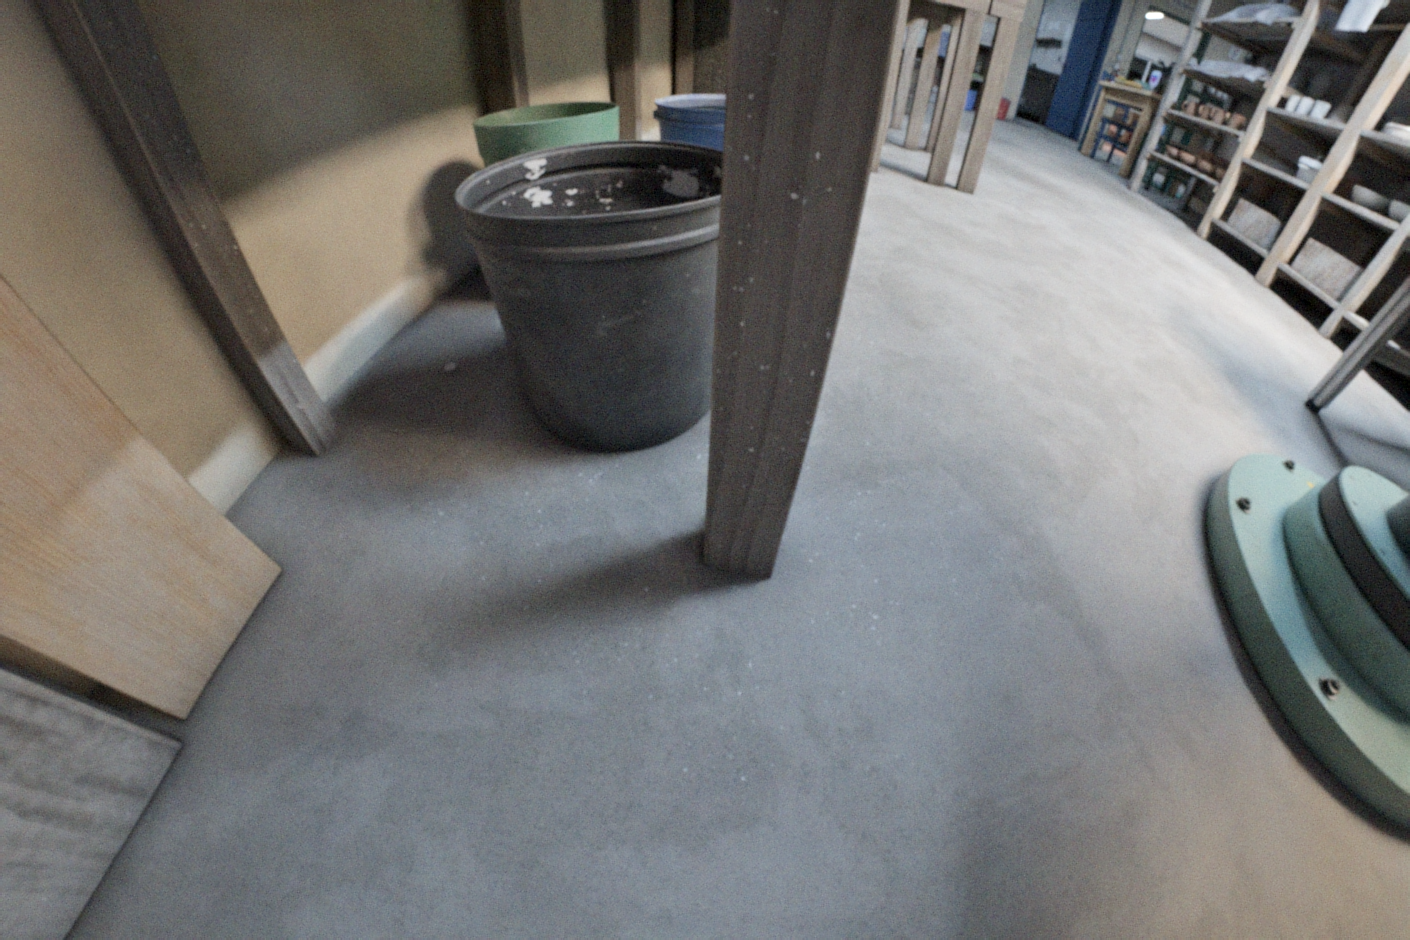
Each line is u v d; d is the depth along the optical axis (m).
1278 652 0.282
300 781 0.239
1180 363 0.727
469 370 0.585
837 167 0.167
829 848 0.251
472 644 0.341
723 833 0.259
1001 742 0.296
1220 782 0.239
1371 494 0.300
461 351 0.615
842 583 0.399
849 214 0.180
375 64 0.445
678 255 0.345
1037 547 0.426
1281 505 0.406
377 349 0.616
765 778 0.286
